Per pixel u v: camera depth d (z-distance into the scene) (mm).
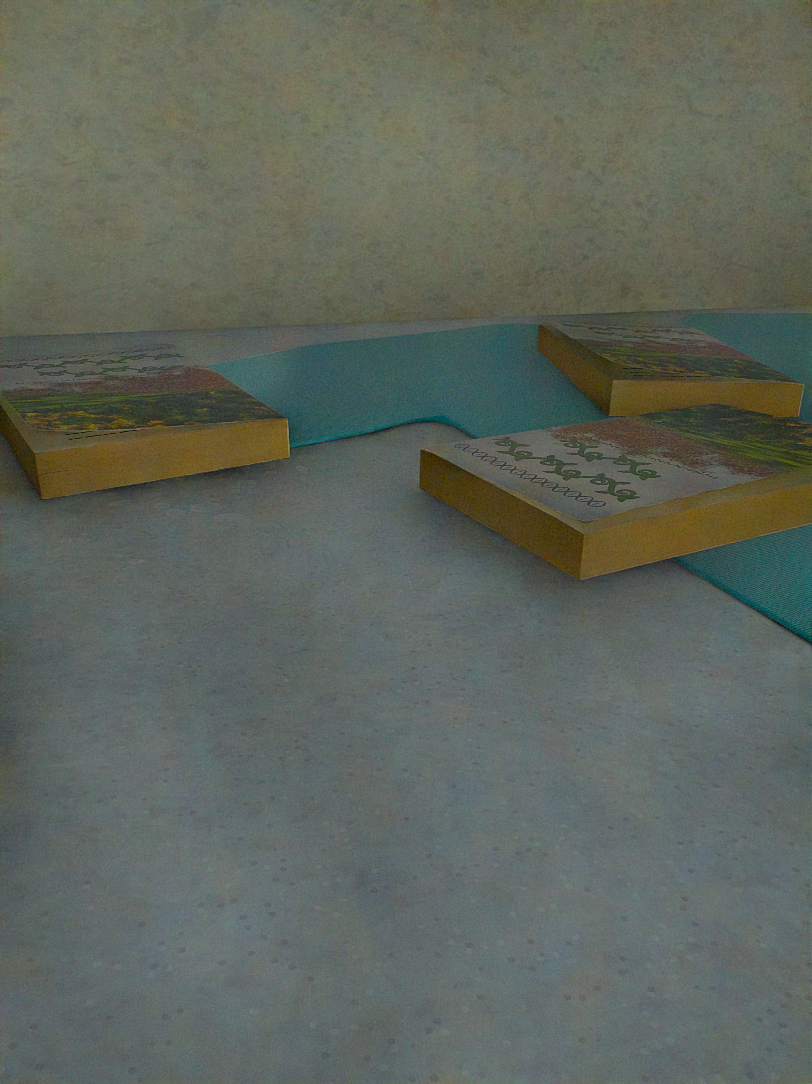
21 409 435
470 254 802
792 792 248
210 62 684
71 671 289
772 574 364
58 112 662
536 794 244
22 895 207
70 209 685
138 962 192
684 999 188
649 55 796
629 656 309
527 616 331
